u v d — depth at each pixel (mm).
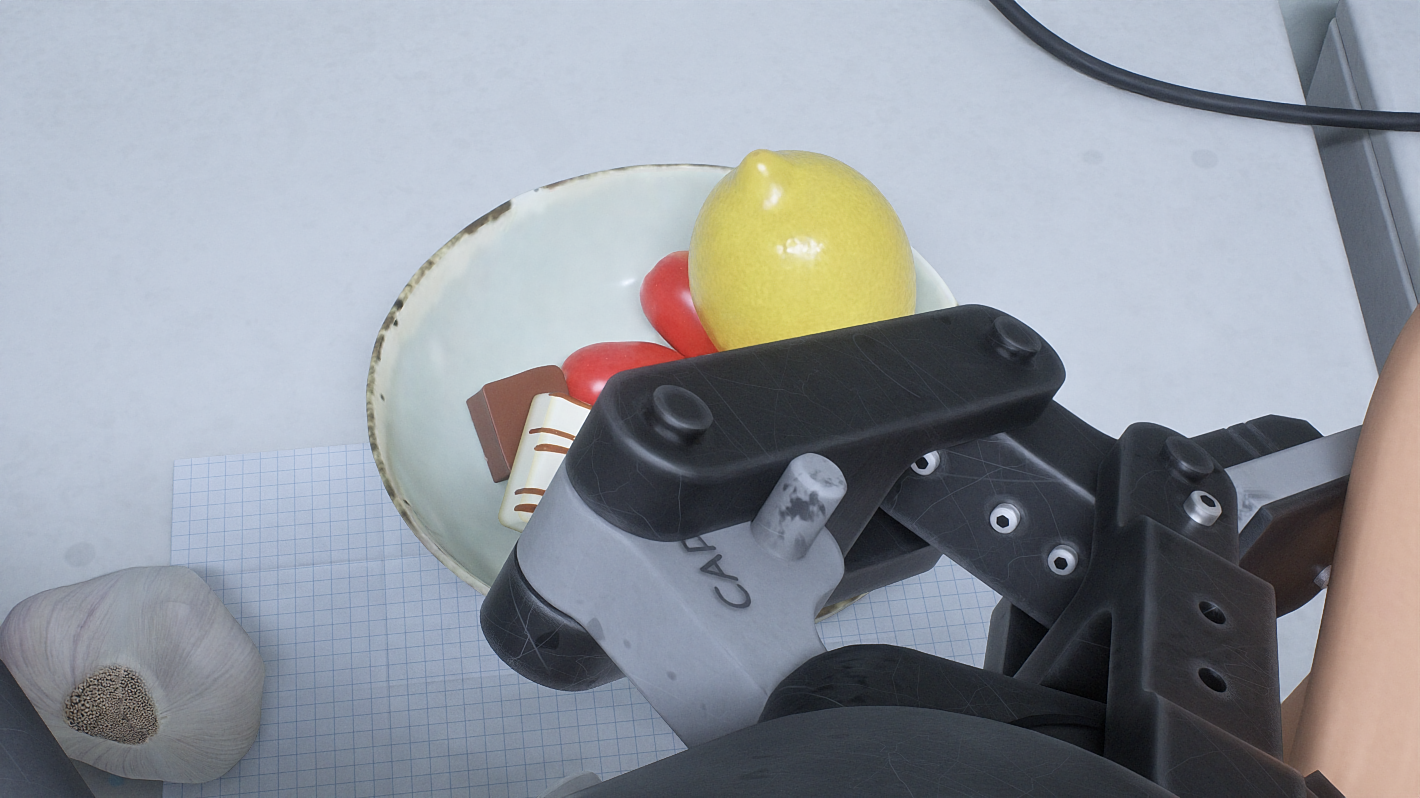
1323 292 696
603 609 170
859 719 125
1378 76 761
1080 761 119
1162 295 694
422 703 597
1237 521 198
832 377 184
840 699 154
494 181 721
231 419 658
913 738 121
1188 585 175
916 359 194
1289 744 236
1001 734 121
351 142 731
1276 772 155
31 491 640
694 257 588
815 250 568
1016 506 203
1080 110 746
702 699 164
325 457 648
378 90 747
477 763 586
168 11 770
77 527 633
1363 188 771
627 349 620
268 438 654
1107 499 195
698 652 164
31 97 742
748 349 182
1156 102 749
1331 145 808
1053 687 185
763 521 174
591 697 599
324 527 633
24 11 769
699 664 164
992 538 205
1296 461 216
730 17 772
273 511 636
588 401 614
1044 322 687
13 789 123
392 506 638
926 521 208
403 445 592
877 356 191
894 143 735
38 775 124
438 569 624
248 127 735
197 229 706
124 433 654
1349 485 214
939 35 768
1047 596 205
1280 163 732
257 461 647
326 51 758
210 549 627
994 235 709
